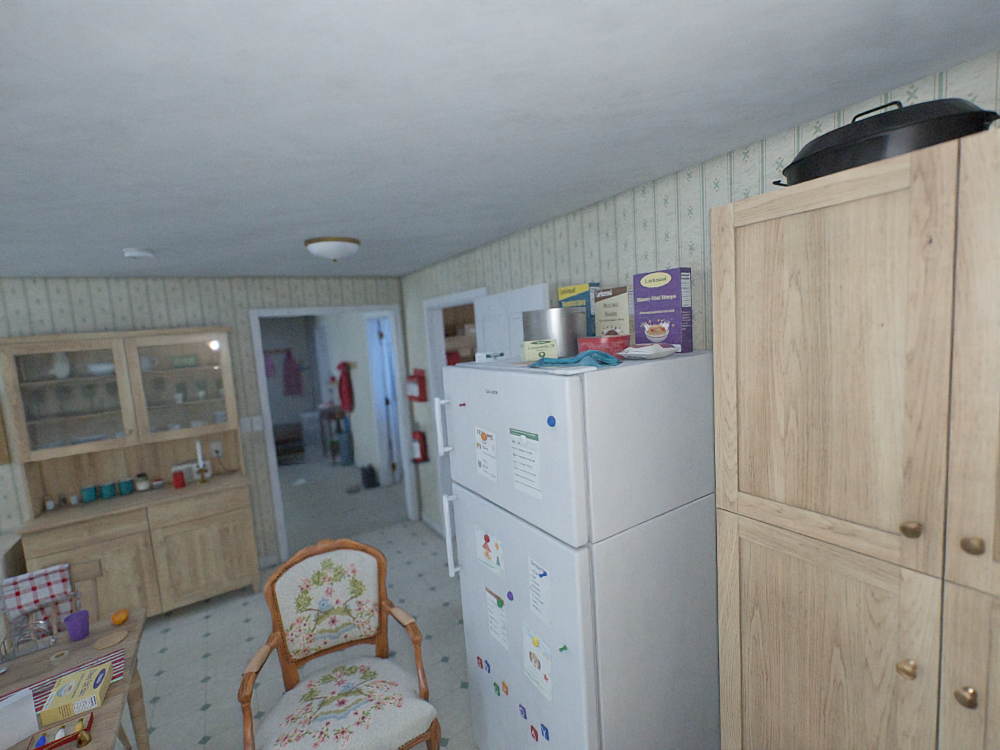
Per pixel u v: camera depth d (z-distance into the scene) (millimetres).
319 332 7896
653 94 1088
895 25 882
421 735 1644
